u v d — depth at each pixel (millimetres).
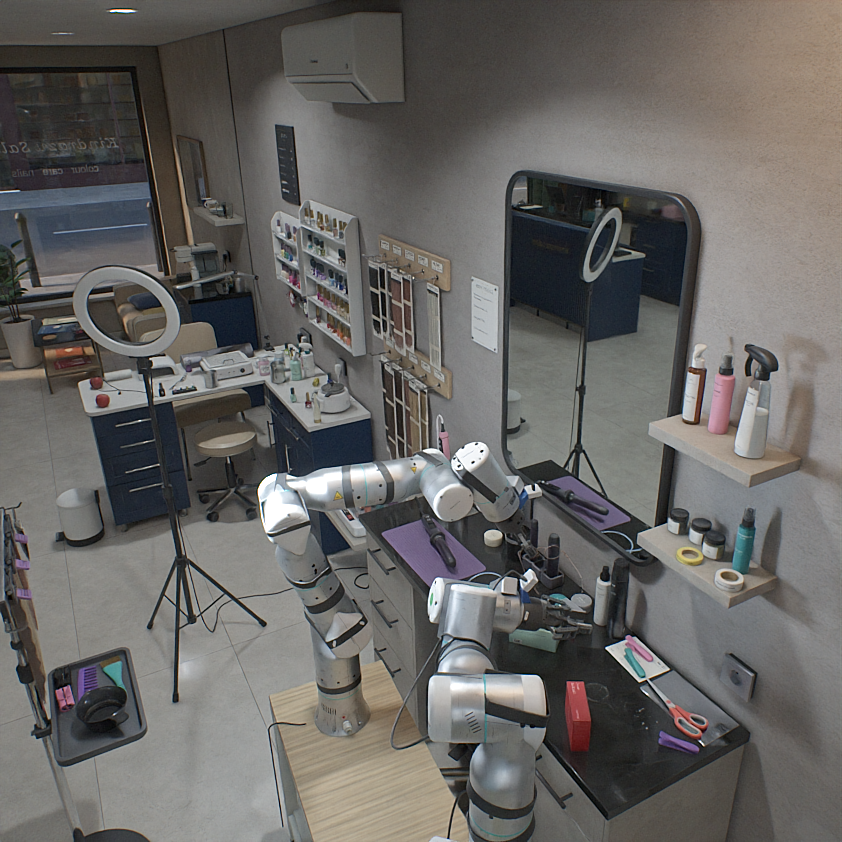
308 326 4399
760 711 1815
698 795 1844
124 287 6885
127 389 4080
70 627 3450
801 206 1439
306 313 4280
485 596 1545
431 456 1889
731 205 1582
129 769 2730
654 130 1727
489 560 2512
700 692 1961
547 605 1722
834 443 1483
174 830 2504
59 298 7022
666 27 1635
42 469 4873
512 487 1858
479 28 2253
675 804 1804
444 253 2742
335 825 1838
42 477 4774
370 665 2337
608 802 1669
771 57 1430
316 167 3729
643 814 1746
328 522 3853
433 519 2746
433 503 1770
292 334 4733
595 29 1826
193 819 2540
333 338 3829
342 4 3067
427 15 2501
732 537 1777
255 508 4263
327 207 3676
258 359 4363
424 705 2728
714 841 1979
